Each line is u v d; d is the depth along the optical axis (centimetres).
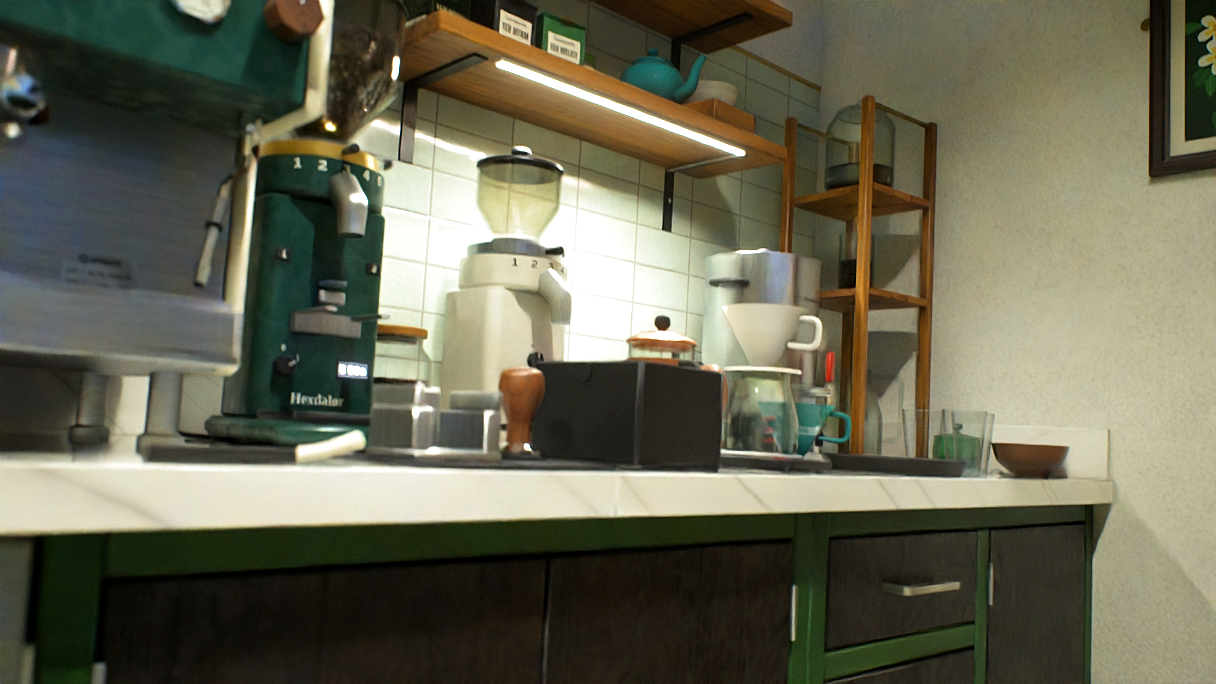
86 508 57.6
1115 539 167.4
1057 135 181.9
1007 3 191.9
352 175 110.5
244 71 79.6
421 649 76.5
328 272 111.6
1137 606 163.8
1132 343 168.6
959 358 191.8
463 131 154.8
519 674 83.0
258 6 80.5
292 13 78.9
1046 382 178.8
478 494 77.0
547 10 167.5
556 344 137.9
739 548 103.6
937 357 195.3
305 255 109.9
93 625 60.4
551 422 103.1
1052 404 177.6
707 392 104.4
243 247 92.8
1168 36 168.3
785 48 214.9
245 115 84.3
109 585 61.2
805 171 218.4
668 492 92.0
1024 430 179.5
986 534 142.5
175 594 63.8
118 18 73.0
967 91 196.3
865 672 120.6
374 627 73.7
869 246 180.0
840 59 220.2
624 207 179.0
